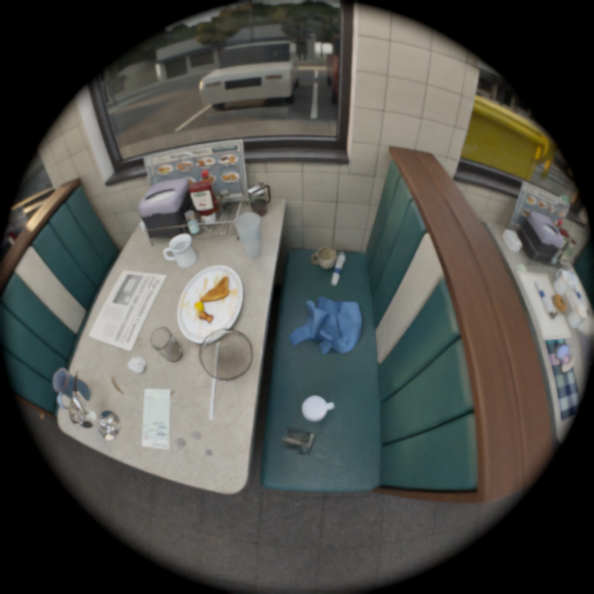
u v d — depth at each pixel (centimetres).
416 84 66.8
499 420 30.9
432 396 52.6
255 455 119.1
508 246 97.6
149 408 62.0
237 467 54.3
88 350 71.6
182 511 96.9
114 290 85.9
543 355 65.7
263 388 141.0
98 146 90.8
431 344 57.2
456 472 35.4
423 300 64.9
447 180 72.8
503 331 40.7
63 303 96.6
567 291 82.4
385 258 99.0
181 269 91.4
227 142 89.4
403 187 79.6
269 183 111.3
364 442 82.4
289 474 76.6
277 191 114.7
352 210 120.4
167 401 63.6
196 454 55.6
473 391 36.3
